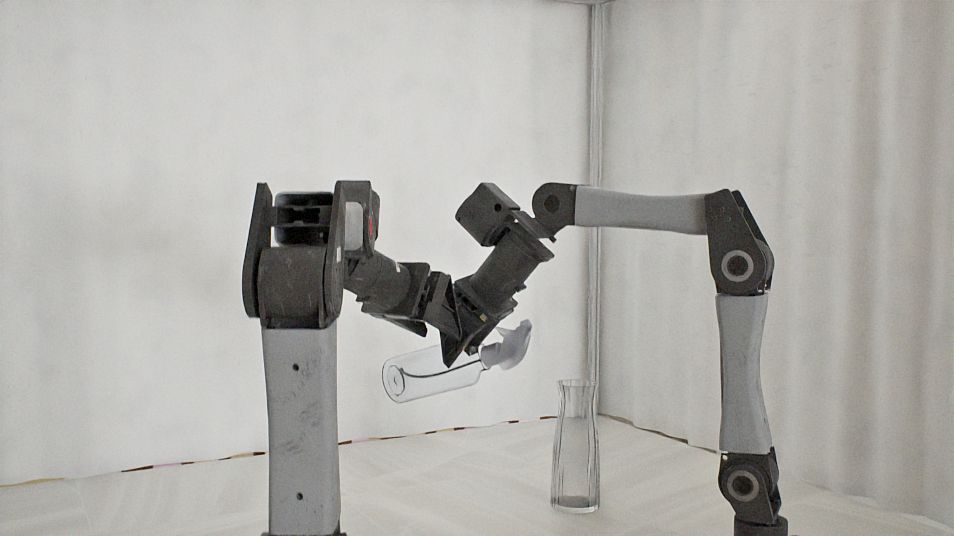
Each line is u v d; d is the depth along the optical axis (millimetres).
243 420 1776
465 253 1977
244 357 1768
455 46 1941
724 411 1094
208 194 1692
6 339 1552
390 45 1861
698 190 1816
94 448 1618
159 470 1656
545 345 2101
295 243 883
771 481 1075
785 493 1535
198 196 1685
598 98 2081
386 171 1874
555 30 2055
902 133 1418
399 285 1137
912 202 1408
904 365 1427
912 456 1425
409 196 1900
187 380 1702
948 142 1360
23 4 1544
